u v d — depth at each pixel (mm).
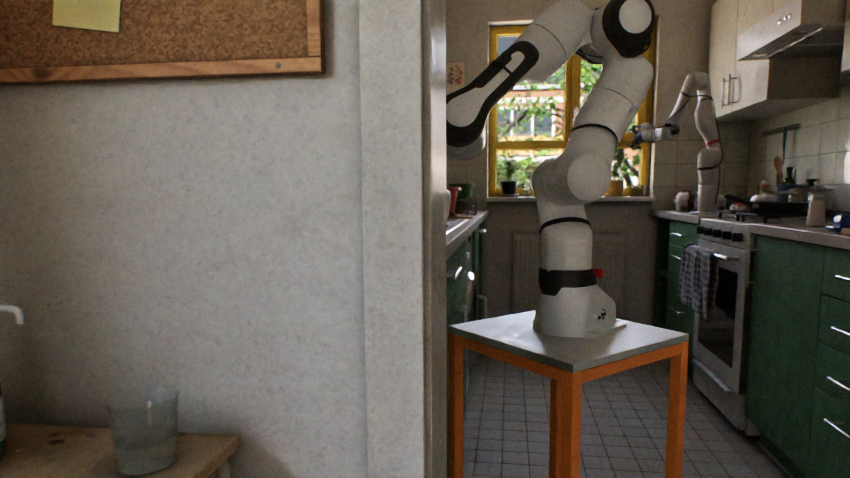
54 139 701
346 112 648
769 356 2100
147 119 681
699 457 2216
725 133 3693
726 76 3254
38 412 750
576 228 1213
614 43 1151
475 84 1093
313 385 693
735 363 2353
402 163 632
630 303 3910
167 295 705
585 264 1218
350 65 641
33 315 734
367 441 678
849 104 2600
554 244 1216
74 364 734
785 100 2771
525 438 2394
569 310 1214
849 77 2602
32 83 690
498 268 4004
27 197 715
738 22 3090
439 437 748
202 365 710
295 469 710
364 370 682
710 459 2199
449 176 3965
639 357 1139
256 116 663
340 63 642
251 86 659
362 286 670
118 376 728
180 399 720
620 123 1190
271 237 678
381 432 674
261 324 693
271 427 707
